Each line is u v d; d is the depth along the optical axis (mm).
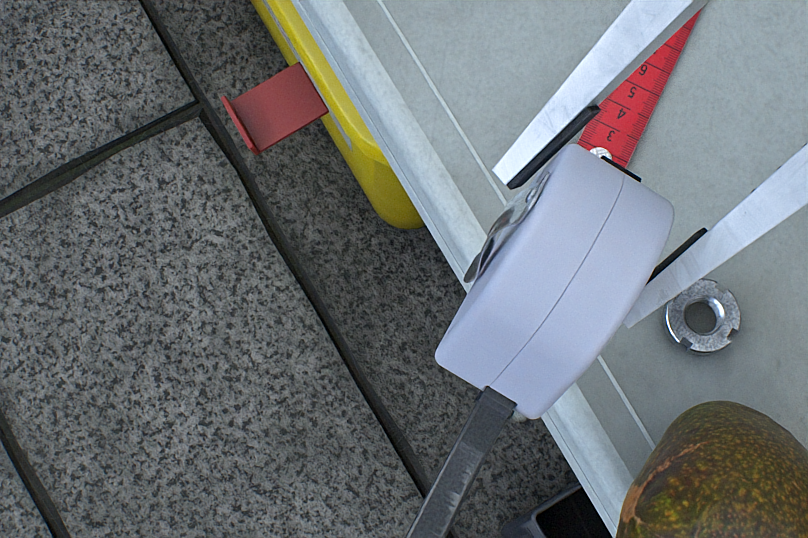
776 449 408
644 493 417
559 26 510
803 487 397
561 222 332
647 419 474
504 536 1176
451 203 492
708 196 495
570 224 332
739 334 483
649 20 342
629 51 347
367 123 532
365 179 1181
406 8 509
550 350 339
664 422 474
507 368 351
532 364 346
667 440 433
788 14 515
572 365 340
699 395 477
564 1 512
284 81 968
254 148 950
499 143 497
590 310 332
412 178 505
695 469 405
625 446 472
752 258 490
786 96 506
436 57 505
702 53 509
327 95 918
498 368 353
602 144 495
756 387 479
